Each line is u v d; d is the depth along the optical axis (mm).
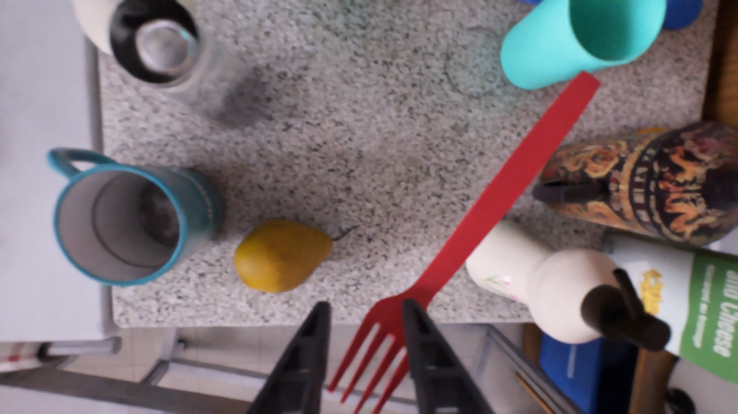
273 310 331
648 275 309
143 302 317
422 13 311
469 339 1365
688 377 810
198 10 290
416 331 118
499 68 325
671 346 287
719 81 369
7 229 301
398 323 143
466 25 317
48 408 469
